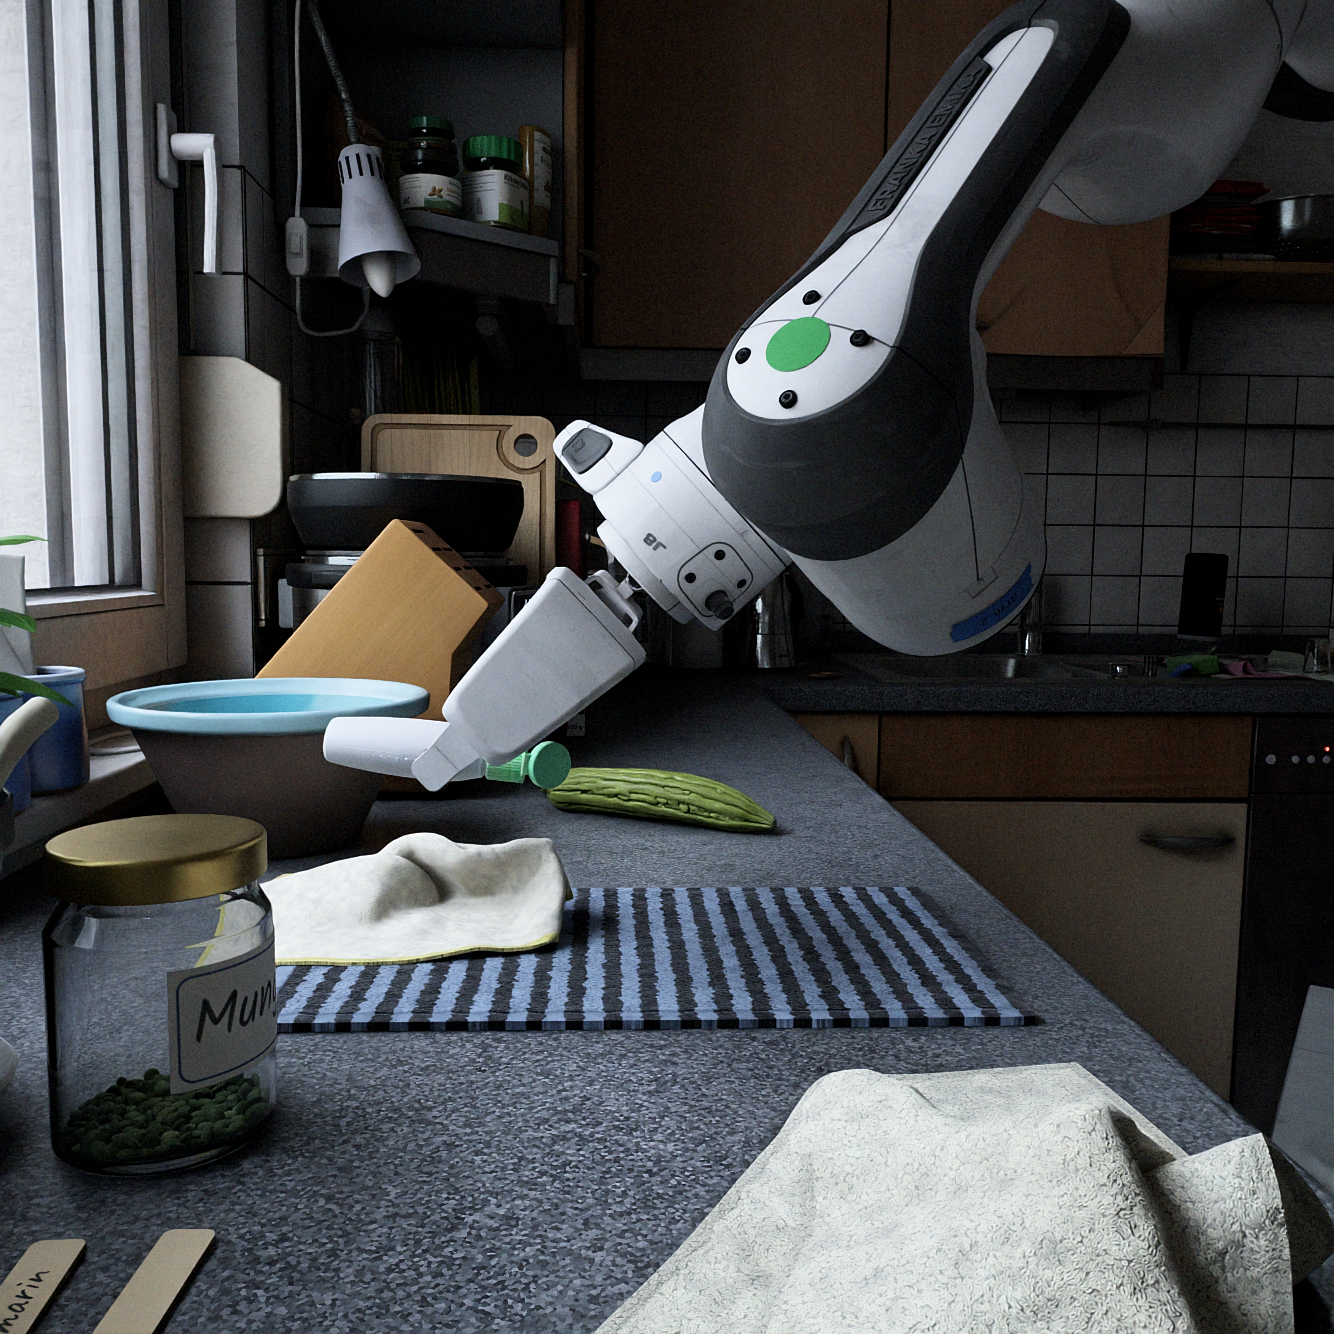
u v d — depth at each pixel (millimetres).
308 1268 325
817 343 393
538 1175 375
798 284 424
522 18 1404
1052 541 2390
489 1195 363
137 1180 369
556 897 595
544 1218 351
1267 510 2405
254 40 1199
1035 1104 419
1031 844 1854
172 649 1117
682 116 1965
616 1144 395
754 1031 490
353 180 1190
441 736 538
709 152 1973
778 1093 434
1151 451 2381
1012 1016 498
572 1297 314
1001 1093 427
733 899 663
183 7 1115
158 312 1078
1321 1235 311
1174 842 1836
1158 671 2129
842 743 1823
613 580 633
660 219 1980
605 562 1978
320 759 728
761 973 546
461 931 592
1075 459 2375
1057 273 2019
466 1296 314
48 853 370
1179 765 1853
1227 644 2413
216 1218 349
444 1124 408
